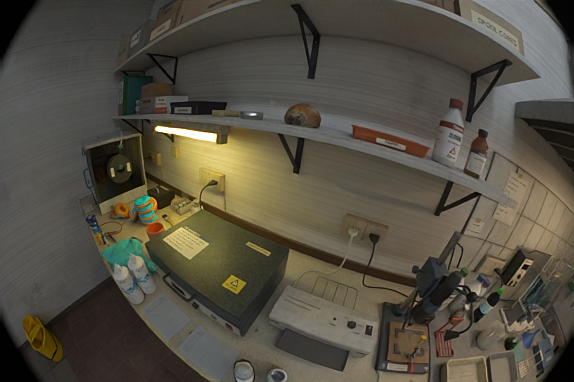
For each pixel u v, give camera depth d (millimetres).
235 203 872
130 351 588
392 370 294
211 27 420
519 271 290
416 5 171
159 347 740
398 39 344
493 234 405
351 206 643
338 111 549
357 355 357
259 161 734
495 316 340
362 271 701
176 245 503
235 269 476
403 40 337
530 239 289
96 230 484
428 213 528
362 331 382
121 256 502
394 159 314
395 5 201
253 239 610
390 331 416
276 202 770
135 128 998
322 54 495
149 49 502
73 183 659
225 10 318
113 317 746
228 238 591
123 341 624
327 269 719
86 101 598
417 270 411
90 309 659
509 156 314
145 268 422
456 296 468
